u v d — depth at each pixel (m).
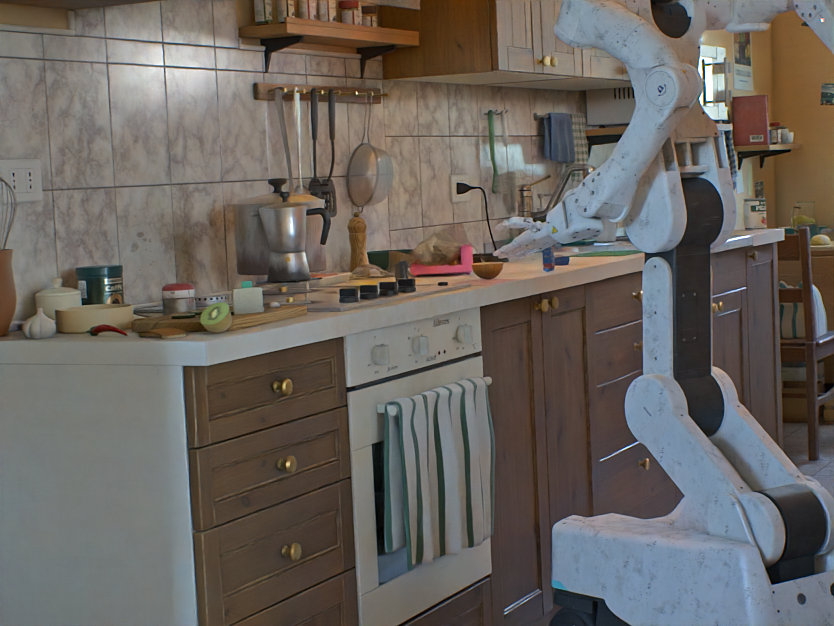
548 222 3.706
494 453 3.597
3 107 3.196
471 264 3.911
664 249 3.653
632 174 3.536
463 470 3.487
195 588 2.779
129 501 2.818
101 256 3.460
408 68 4.512
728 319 5.432
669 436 3.658
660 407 3.674
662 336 3.700
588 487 4.319
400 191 4.640
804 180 8.064
